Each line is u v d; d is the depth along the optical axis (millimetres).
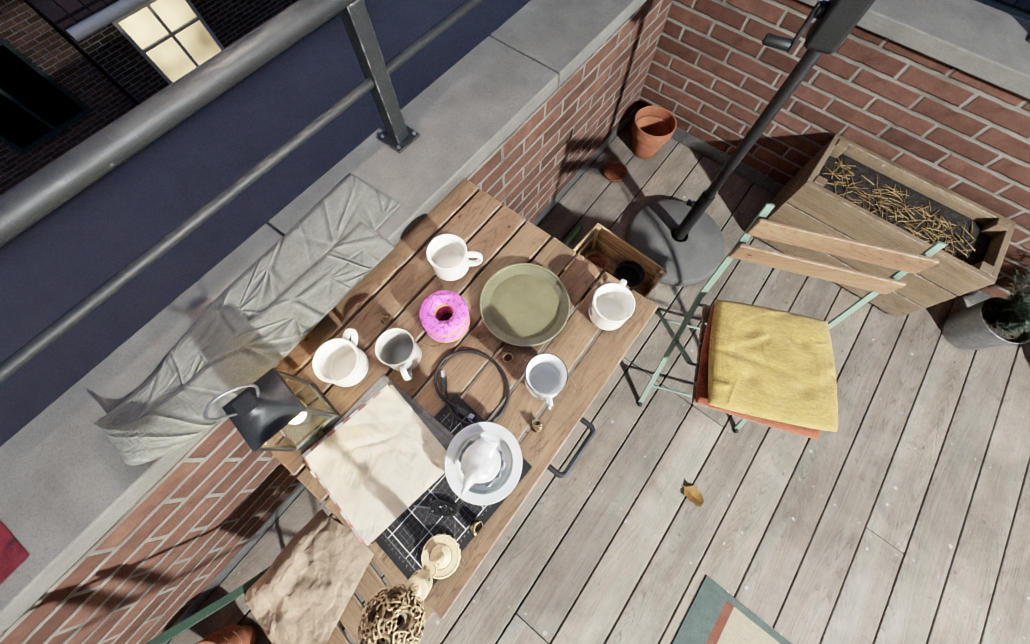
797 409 1004
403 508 731
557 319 871
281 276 859
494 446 634
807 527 1393
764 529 1389
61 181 523
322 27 2306
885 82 1340
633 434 1499
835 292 1726
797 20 1361
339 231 901
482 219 969
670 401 1546
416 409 801
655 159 1980
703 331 1162
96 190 1873
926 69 1254
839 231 1517
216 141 1989
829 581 1335
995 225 1392
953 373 1602
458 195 993
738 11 1446
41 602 726
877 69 1328
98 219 1815
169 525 904
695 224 1759
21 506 694
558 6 1201
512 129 1067
